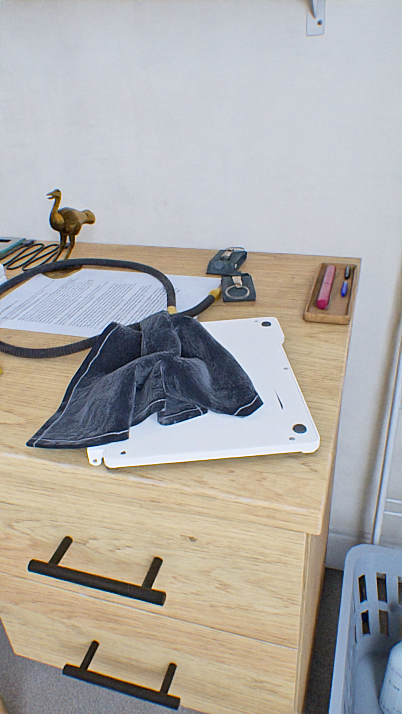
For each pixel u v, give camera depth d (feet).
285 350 1.991
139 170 2.966
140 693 1.853
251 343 1.937
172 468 1.469
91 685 3.329
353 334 3.067
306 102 2.550
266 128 2.662
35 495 1.691
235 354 1.875
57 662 2.223
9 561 1.936
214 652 1.830
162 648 1.918
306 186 2.743
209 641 1.806
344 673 2.535
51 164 3.106
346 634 2.690
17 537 1.841
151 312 2.329
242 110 2.654
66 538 1.735
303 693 2.520
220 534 1.521
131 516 1.599
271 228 2.906
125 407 1.489
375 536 3.281
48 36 2.752
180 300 2.422
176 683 2.014
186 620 1.799
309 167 2.692
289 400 1.622
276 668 1.769
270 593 1.584
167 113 2.769
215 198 2.917
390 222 2.706
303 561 1.476
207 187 2.900
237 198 2.880
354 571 3.061
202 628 1.780
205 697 2.002
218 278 2.624
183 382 1.565
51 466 1.518
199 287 2.540
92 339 1.967
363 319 3.005
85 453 1.541
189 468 1.465
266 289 2.483
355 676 3.230
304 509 1.318
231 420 1.551
